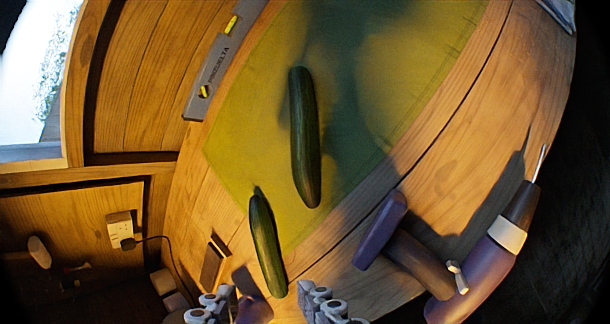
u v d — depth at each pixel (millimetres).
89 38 114
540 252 479
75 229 232
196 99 335
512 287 571
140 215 444
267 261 272
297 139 225
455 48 158
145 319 475
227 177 350
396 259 170
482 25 130
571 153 349
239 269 360
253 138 311
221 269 363
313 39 248
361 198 233
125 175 343
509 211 118
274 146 290
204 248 426
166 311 589
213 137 367
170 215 526
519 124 126
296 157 227
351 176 236
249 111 313
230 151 342
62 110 130
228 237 366
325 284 263
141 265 576
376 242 168
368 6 203
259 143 305
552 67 76
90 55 134
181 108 418
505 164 141
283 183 287
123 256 453
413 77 190
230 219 357
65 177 182
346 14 220
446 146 180
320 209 260
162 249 637
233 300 101
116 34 171
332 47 235
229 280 386
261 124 301
